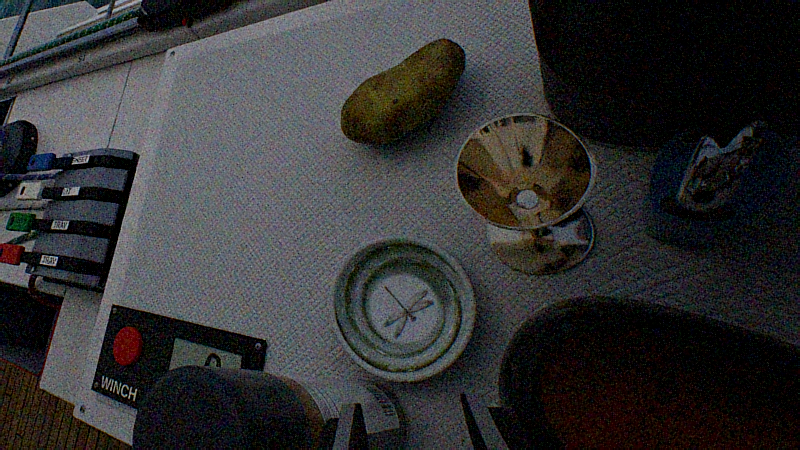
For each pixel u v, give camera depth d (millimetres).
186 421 172
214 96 530
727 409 224
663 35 188
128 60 759
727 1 173
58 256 568
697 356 229
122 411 437
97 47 788
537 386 211
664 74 208
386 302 321
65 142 788
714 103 223
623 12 182
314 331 353
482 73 349
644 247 254
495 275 292
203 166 496
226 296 414
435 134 355
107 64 786
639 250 254
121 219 572
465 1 381
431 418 281
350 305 332
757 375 224
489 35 356
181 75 585
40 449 1614
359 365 302
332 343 341
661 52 196
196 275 444
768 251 241
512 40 343
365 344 315
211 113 521
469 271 303
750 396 223
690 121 237
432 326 296
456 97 355
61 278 553
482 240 305
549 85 274
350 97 364
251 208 434
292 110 450
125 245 526
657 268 250
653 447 227
